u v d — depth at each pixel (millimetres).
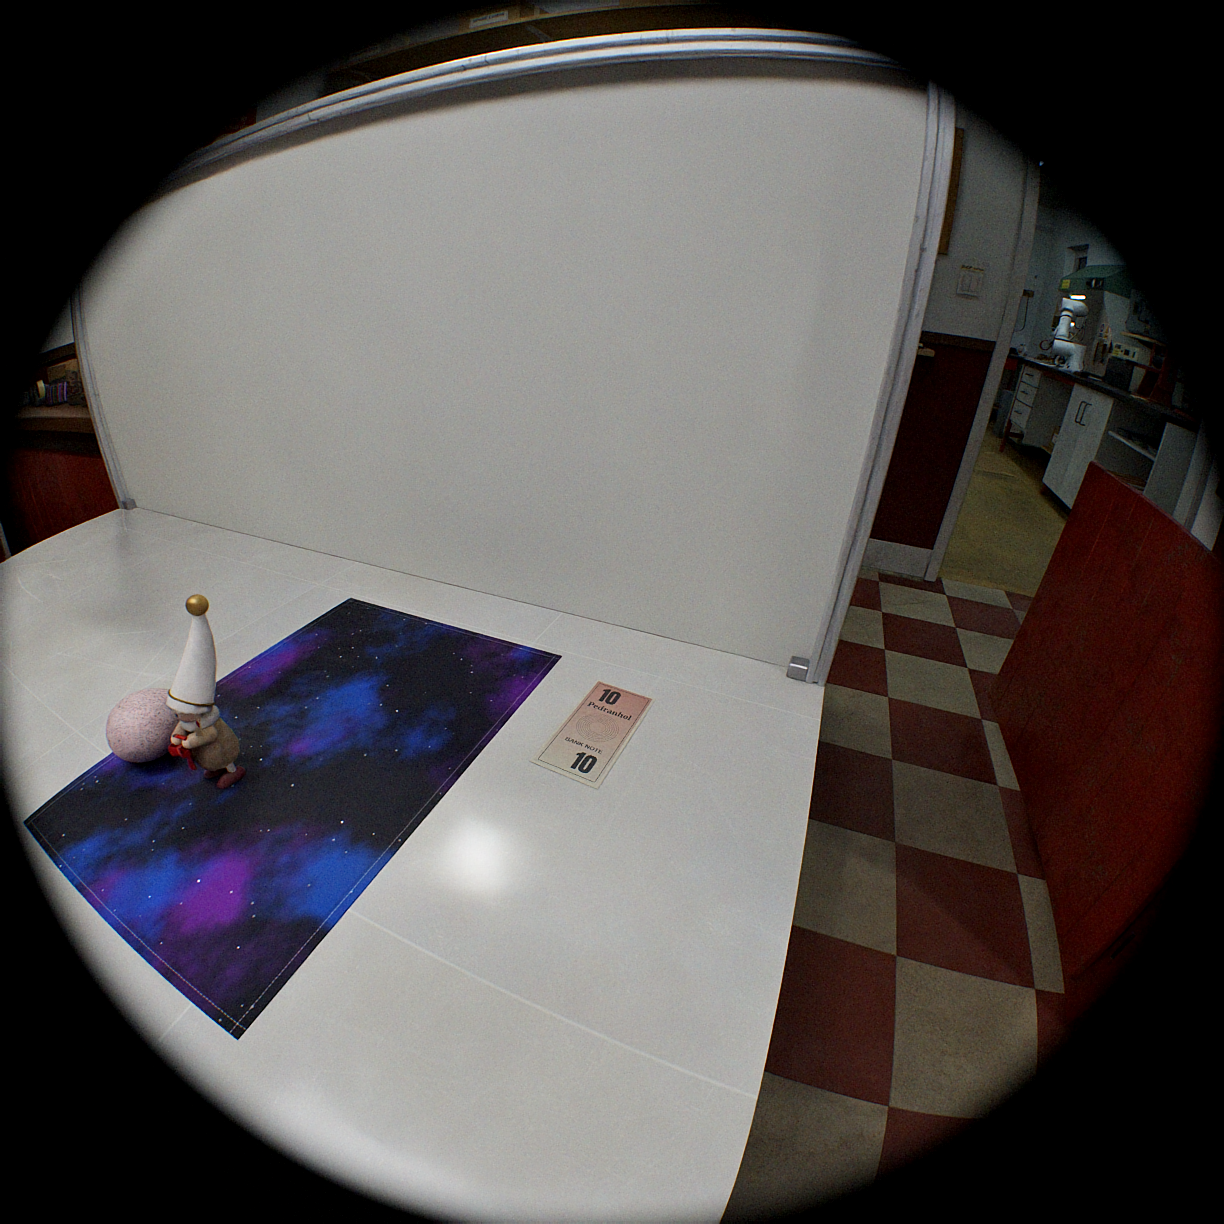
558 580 648
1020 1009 902
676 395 493
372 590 700
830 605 512
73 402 1116
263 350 652
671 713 516
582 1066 268
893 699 1731
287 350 637
